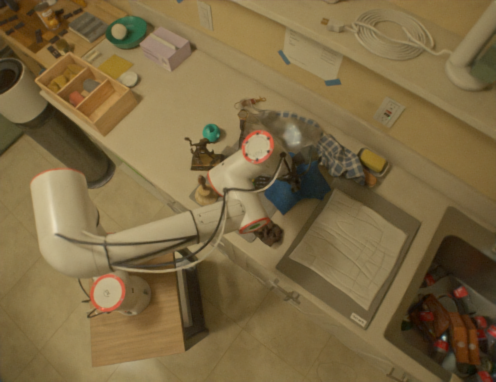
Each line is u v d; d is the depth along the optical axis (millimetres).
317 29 613
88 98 1097
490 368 946
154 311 1050
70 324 1699
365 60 585
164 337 1016
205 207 645
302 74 1034
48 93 1144
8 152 2162
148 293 1052
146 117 1149
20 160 2133
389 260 915
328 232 953
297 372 1594
